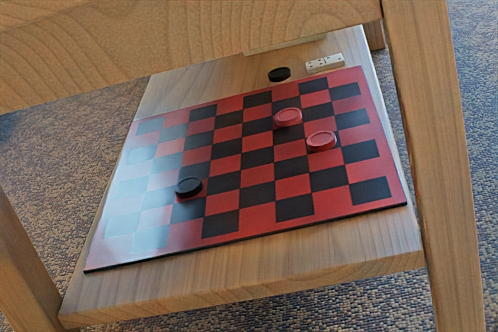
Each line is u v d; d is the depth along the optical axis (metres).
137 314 0.575
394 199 0.586
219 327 0.735
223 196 0.666
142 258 0.615
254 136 0.752
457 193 0.482
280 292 0.554
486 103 0.973
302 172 0.663
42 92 0.468
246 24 0.436
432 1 0.410
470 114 0.959
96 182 1.098
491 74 1.042
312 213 0.602
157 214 0.671
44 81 0.464
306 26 0.435
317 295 0.735
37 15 0.401
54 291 0.593
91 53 0.451
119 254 0.630
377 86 0.782
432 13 0.414
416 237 0.541
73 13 0.437
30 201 1.107
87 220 1.004
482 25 1.205
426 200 0.486
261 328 0.716
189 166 0.736
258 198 0.646
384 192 0.598
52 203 1.080
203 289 0.561
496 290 0.664
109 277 0.610
